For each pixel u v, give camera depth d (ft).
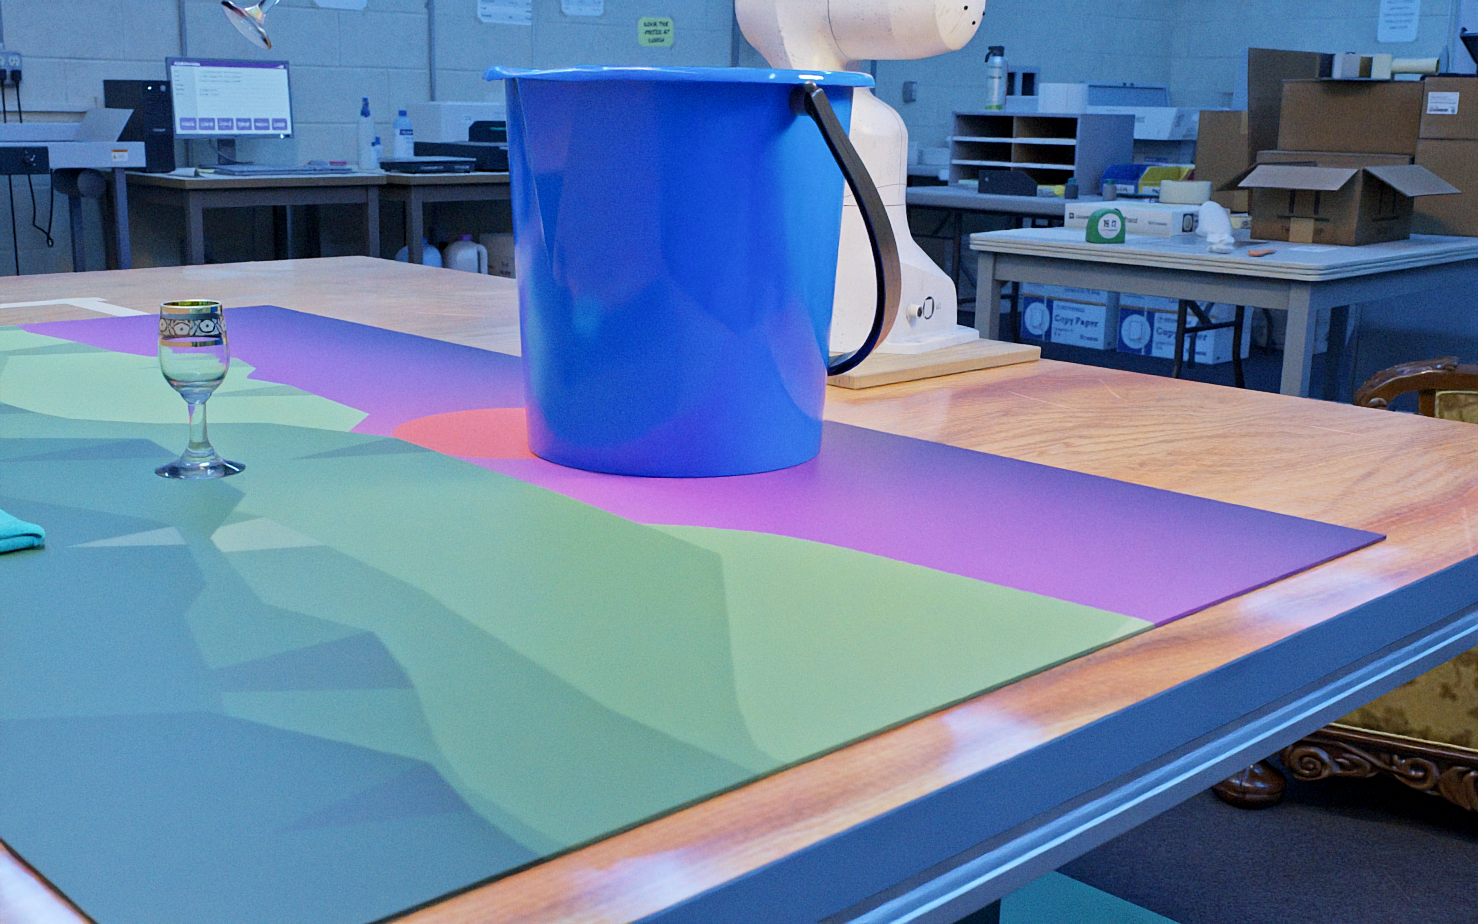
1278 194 10.846
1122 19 30.279
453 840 1.812
